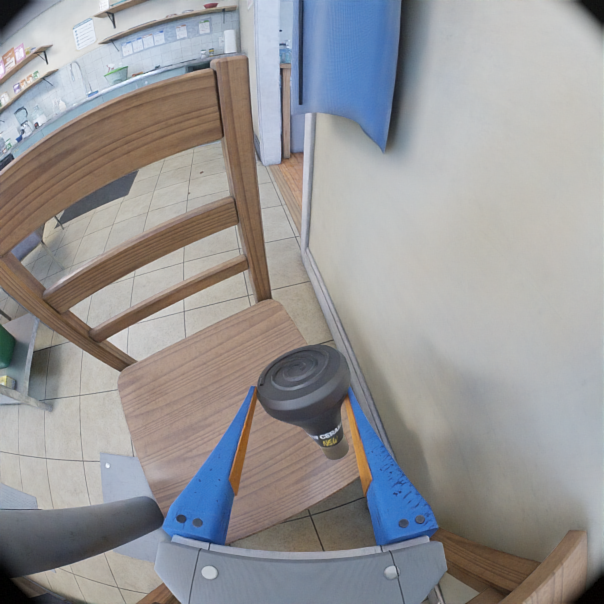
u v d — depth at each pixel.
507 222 0.198
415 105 0.258
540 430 0.173
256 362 0.457
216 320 1.000
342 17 0.161
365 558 0.052
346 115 0.276
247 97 0.207
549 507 0.124
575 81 0.053
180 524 0.062
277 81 1.191
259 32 0.863
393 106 0.301
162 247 0.306
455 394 0.341
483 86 0.148
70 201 0.175
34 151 0.108
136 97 0.146
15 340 0.643
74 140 0.135
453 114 0.208
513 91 0.120
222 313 1.020
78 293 0.259
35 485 0.434
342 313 0.838
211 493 0.082
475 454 0.290
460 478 0.325
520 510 0.171
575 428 0.124
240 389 0.426
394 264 0.456
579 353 0.131
